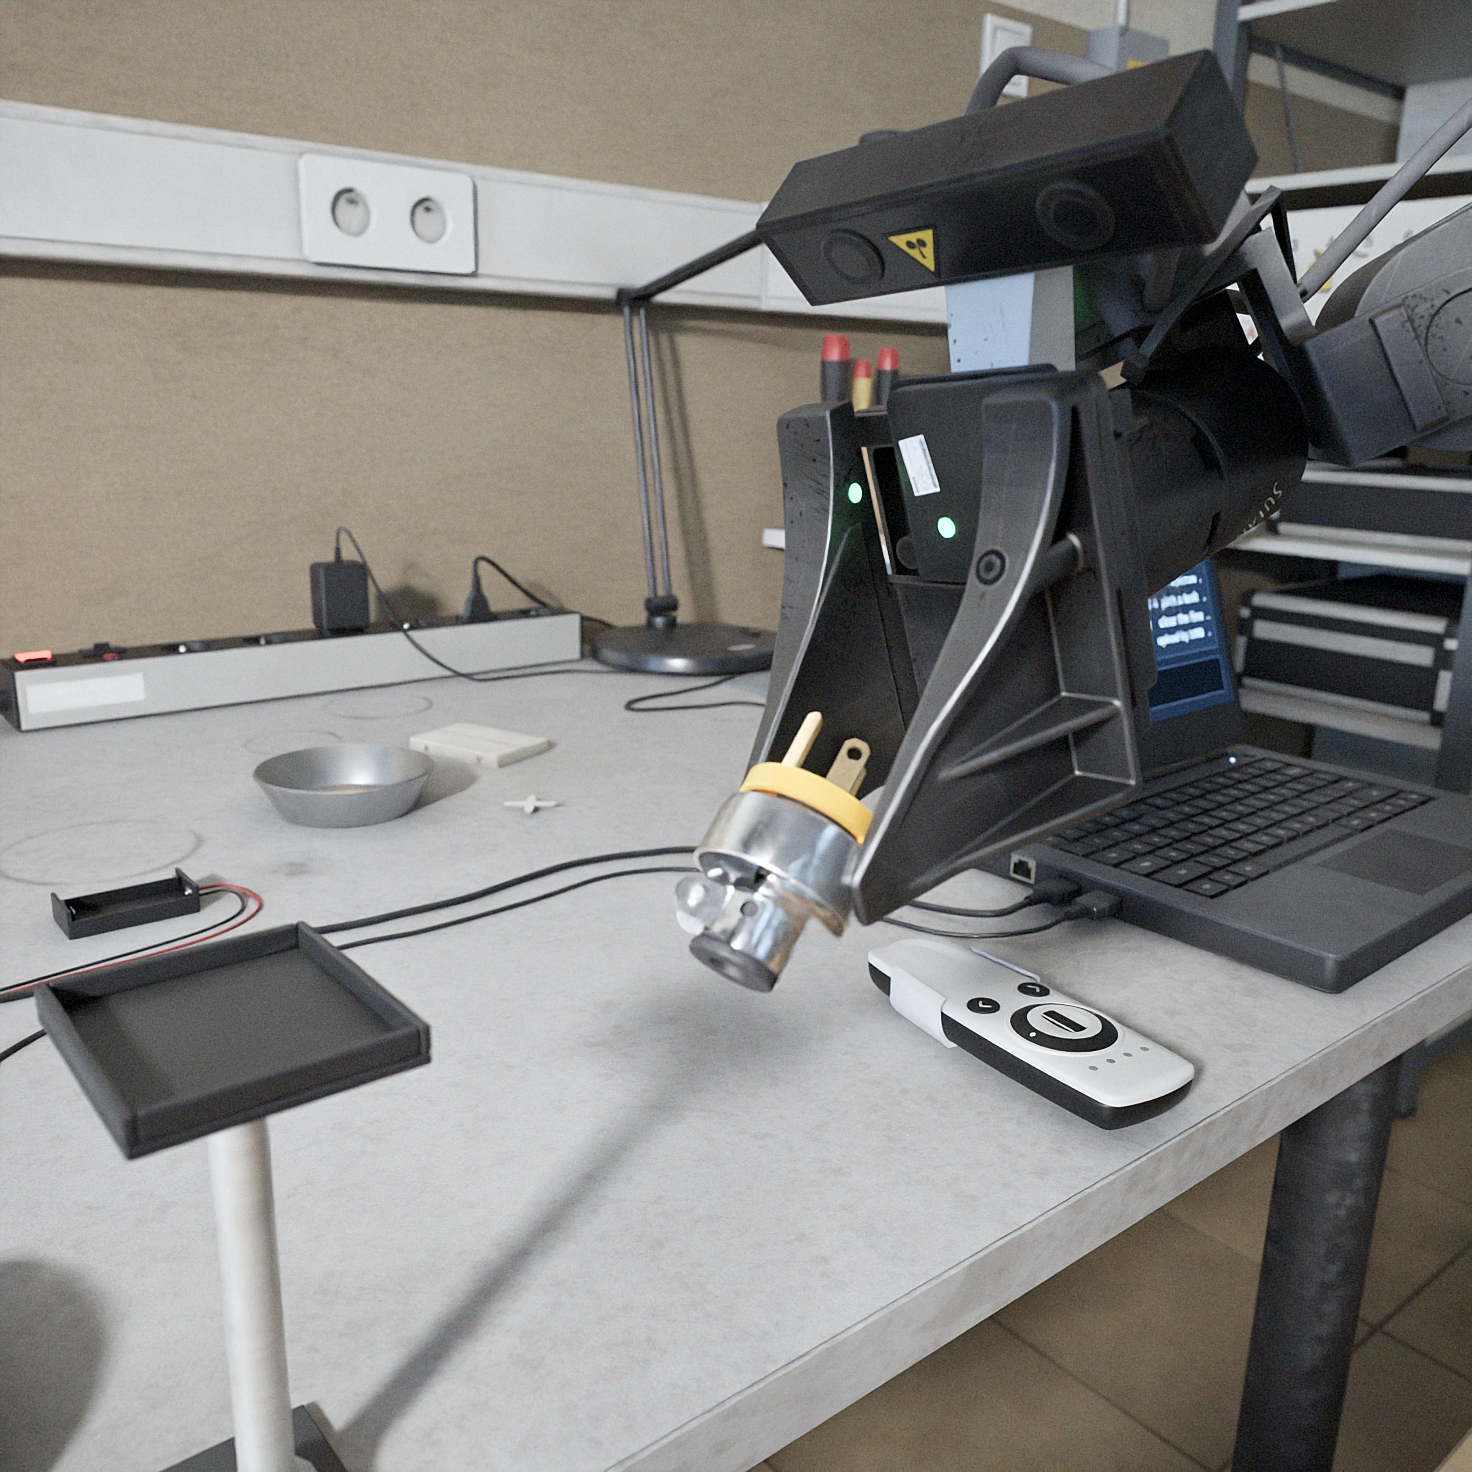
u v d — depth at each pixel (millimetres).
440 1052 518
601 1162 447
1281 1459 842
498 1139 459
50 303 1027
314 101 1118
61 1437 326
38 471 1046
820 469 333
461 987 574
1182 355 390
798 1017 554
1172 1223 1635
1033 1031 497
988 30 1582
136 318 1067
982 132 302
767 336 1481
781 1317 375
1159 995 582
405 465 1241
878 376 1493
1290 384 391
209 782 855
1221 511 358
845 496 334
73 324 1040
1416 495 1813
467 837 763
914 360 1635
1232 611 2241
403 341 1214
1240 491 361
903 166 317
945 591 340
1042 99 294
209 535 1141
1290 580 2344
